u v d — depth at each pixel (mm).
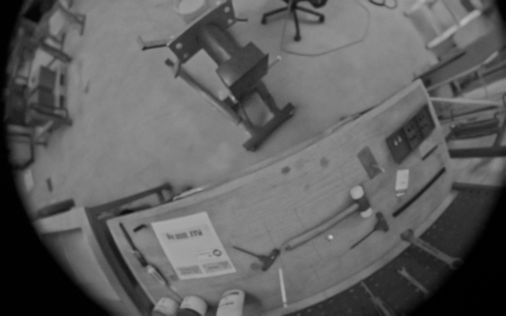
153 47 563
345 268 442
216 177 1338
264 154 1374
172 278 435
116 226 477
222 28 756
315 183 522
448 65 1070
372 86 1482
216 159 1369
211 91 1489
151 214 497
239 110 1451
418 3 1491
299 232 486
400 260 350
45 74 1262
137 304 379
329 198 509
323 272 443
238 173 1156
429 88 1215
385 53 1559
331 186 518
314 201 509
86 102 1491
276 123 1277
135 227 482
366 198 475
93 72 1570
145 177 1330
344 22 1634
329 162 535
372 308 239
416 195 481
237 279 444
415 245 365
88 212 482
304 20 1634
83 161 1344
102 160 1354
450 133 754
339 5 1686
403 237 408
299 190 518
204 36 643
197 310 348
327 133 1204
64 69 1554
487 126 395
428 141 534
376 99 1455
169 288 413
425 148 529
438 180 495
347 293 341
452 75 1058
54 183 1261
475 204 295
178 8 1417
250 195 517
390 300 232
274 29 1611
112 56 1603
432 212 465
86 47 1661
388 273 331
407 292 223
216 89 1492
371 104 1446
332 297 352
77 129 1422
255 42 1582
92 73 1568
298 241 457
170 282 430
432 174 504
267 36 1595
